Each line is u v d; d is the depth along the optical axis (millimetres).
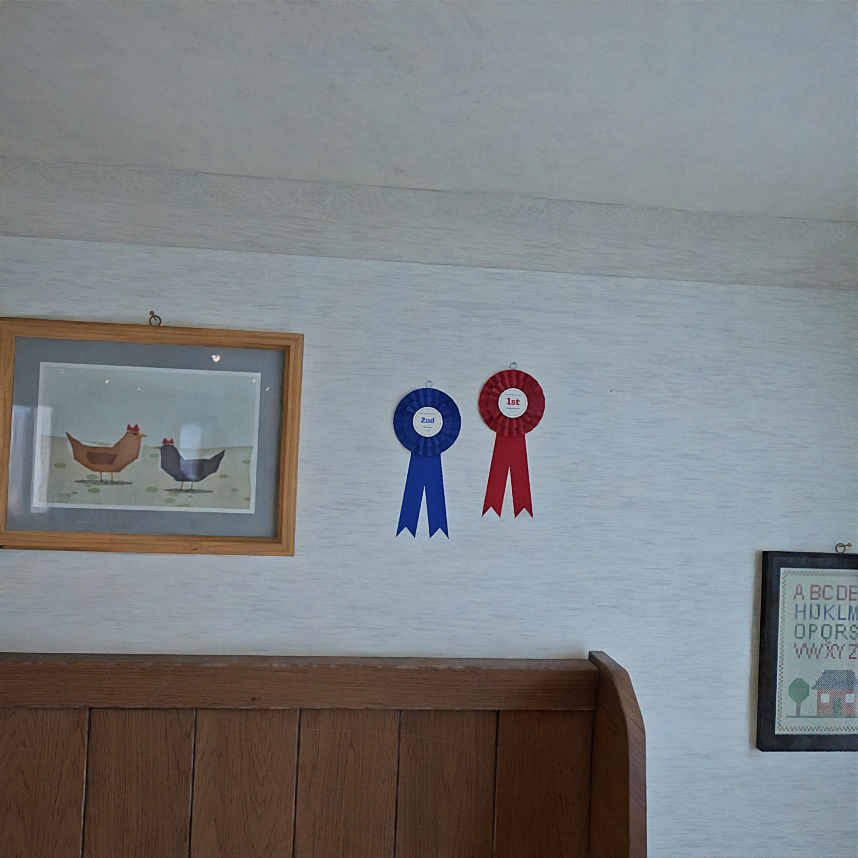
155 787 1234
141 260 1306
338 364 1338
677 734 1394
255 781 1250
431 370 1356
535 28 763
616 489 1388
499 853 1291
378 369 1346
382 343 1347
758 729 1404
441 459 1355
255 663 1241
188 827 1238
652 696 1390
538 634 1369
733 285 1418
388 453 1345
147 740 1233
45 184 1249
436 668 1268
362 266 1346
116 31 802
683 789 1393
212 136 1074
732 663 1407
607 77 857
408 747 1278
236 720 1249
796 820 1415
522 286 1375
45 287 1288
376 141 1067
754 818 1407
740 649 1409
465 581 1357
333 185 1248
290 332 1331
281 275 1330
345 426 1338
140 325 1284
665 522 1397
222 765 1245
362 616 1336
